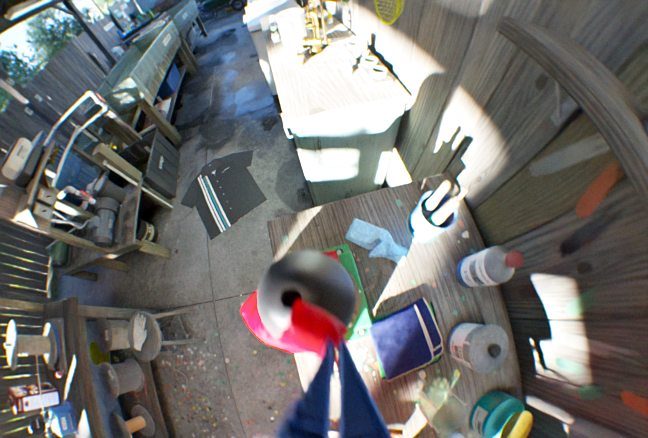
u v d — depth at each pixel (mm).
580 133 186
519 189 381
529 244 379
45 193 662
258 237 1571
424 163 814
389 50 715
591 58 101
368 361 484
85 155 1276
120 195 1282
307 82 780
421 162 836
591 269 207
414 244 572
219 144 1966
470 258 466
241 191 1723
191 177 1873
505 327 449
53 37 2029
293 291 222
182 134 2137
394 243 565
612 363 131
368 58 755
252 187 1722
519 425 248
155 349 931
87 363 687
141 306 1493
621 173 128
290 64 823
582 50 108
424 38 490
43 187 670
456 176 630
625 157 69
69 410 473
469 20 303
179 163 1972
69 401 514
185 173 1906
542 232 333
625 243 135
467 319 480
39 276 1614
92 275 1595
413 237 579
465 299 499
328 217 631
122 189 1316
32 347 464
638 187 62
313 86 765
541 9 140
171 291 1509
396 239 584
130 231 1214
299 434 69
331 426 431
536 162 308
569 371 230
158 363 1309
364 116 772
